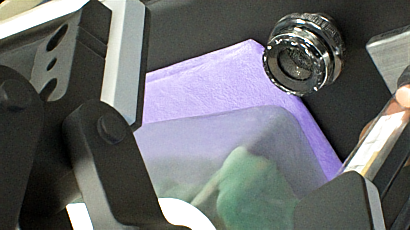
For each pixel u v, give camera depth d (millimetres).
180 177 845
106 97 146
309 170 744
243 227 709
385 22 627
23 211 140
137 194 132
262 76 709
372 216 196
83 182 129
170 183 807
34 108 125
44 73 155
